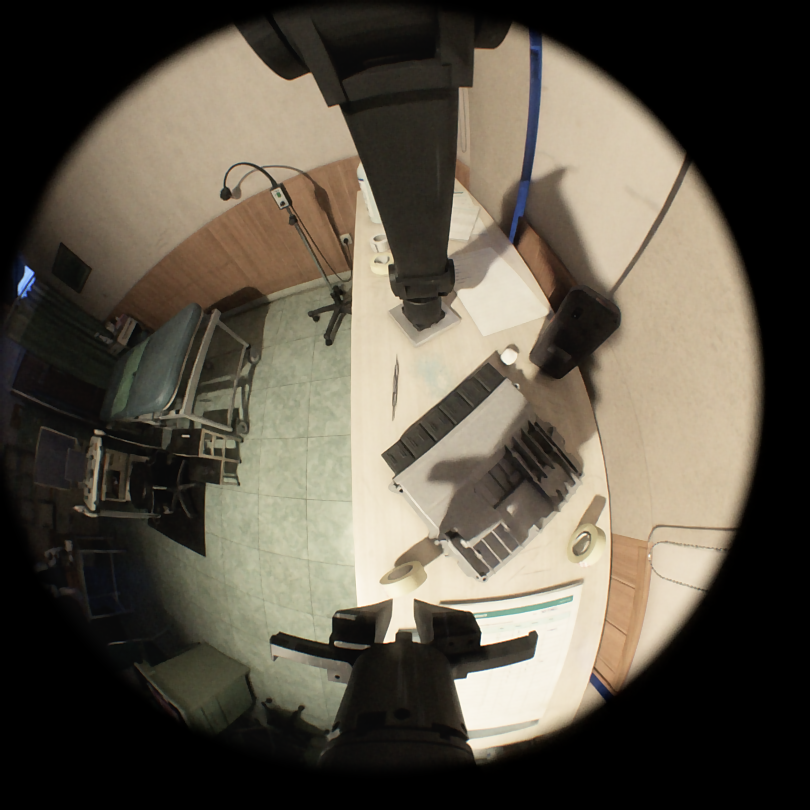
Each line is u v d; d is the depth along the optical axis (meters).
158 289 1.537
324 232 1.416
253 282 1.772
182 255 1.304
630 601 0.109
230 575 1.113
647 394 0.165
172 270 1.403
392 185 0.097
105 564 1.320
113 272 1.135
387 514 0.267
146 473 1.002
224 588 1.073
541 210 0.327
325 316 1.761
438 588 0.213
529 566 0.194
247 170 0.875
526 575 0.190
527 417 0.234
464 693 0.119
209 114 0.459
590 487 0.208
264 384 1.648
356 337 0.382
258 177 0.940
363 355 0.365
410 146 0.069
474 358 0.320
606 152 0.104
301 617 0.936
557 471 0.210
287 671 0.739
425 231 0.141
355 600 0.947
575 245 0.271
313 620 0.920
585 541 0.172
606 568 0.151
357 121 0.055
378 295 0.409
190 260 1.377
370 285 0.425
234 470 1.428
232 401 1.397
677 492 0.098
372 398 0.333
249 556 1.156
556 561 0.185
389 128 0.059
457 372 0.318
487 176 0.450
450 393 0.309
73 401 1.782
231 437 1.391
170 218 0.978
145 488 0.945
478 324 0.338
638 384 0.181
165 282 1.493
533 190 0.320
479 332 0.334
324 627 0.891
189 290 1.674
